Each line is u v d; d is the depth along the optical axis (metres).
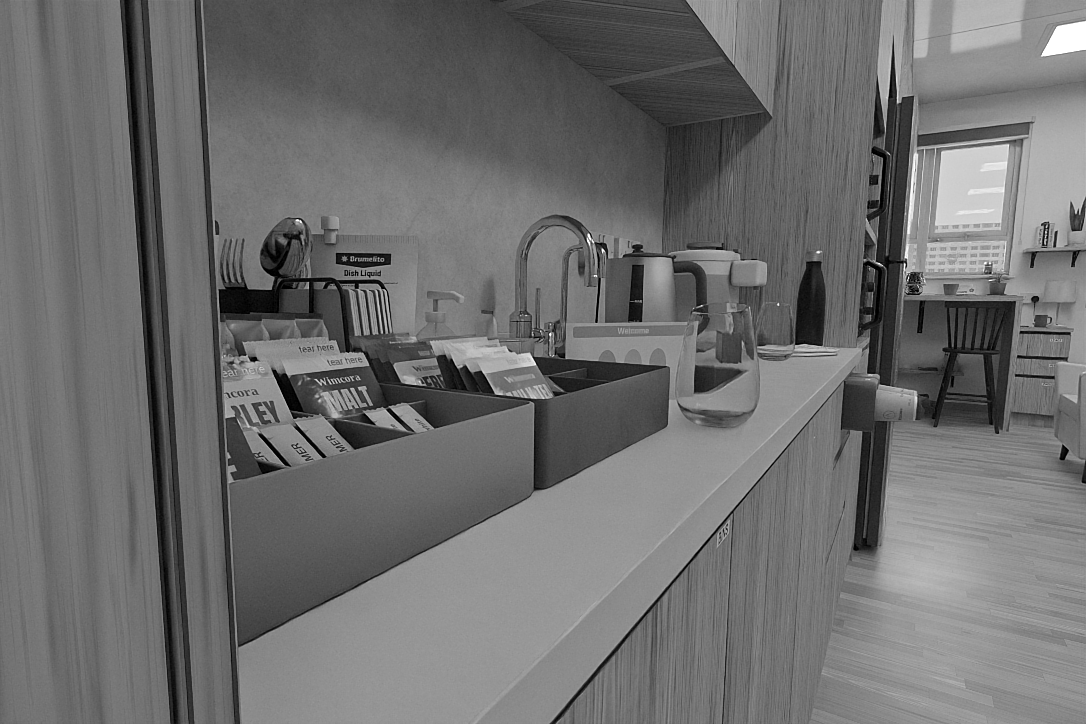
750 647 0.618
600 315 1.555
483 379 0.426
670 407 0.702
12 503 0.091
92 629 0.101
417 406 0.415
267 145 0.730
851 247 1.611
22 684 0.094
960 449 4.067
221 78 0.677
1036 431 4.666
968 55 4.192
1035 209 4.891
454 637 0.221
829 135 1.614
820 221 1.646
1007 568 2.245
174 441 0.110
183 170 0.109
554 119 1.292
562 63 1.303
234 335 0.441
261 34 0.713
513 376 0.435
